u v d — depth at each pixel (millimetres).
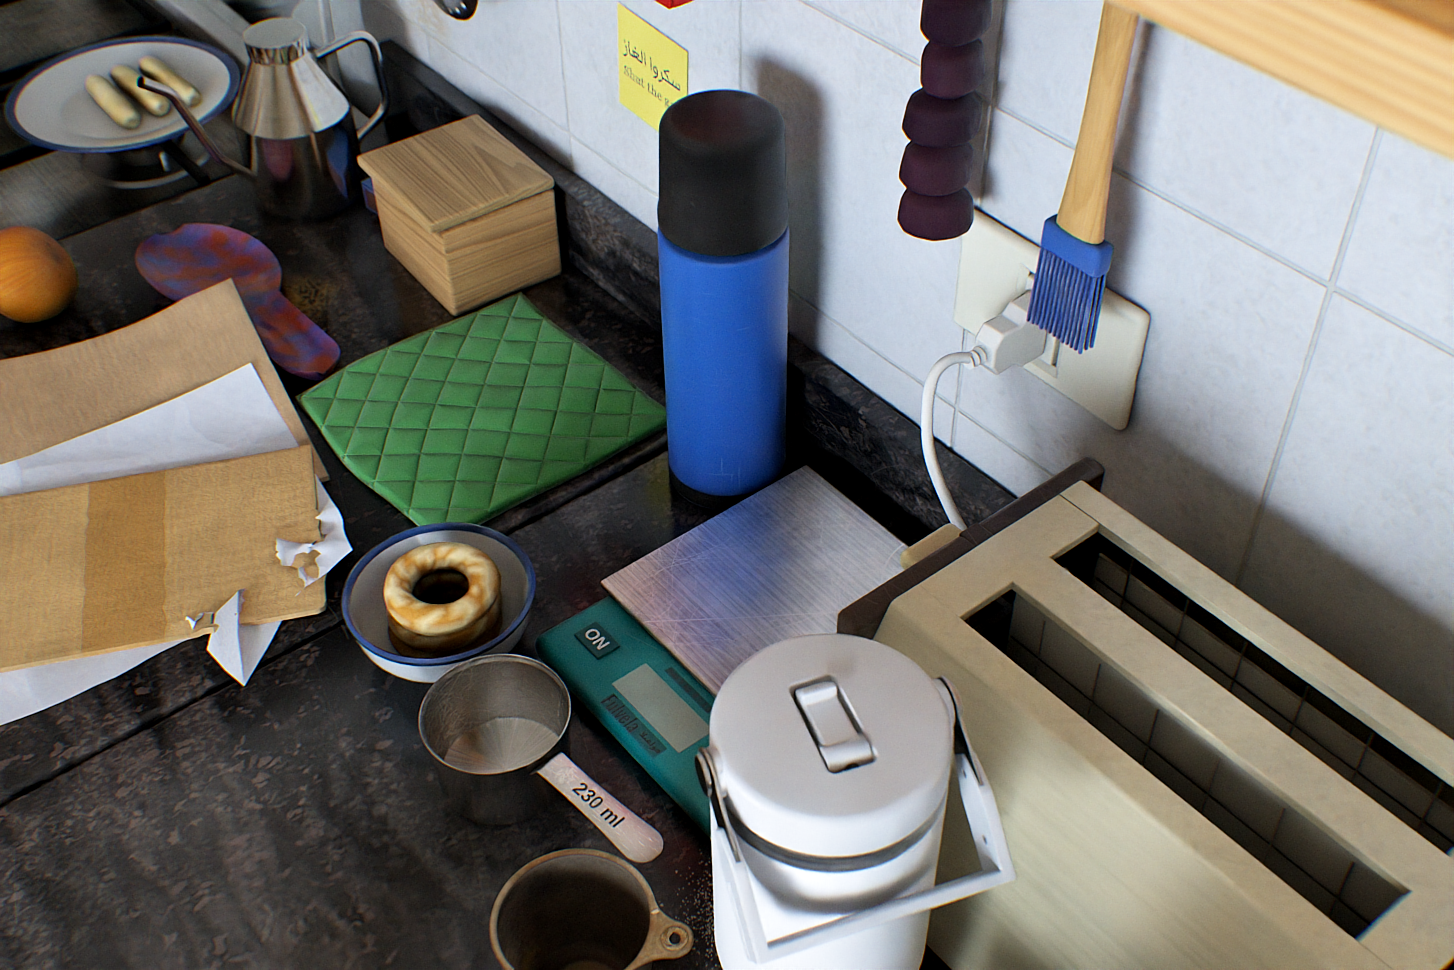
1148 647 672
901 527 995
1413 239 632
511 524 1003
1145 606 730
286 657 923
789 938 555
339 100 1222
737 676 587
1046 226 723
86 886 812
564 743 827
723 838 557
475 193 1124
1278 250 688
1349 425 700
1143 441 812
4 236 1119
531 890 748
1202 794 663
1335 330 683
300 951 784
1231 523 788
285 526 992
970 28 708
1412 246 634
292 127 1198
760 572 931
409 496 1011
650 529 996
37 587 955
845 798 546
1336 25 344
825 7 859
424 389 1088
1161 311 761
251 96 1197
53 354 1108
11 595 951
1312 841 620
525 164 1151
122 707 897
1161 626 726
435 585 911
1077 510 733
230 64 1408
